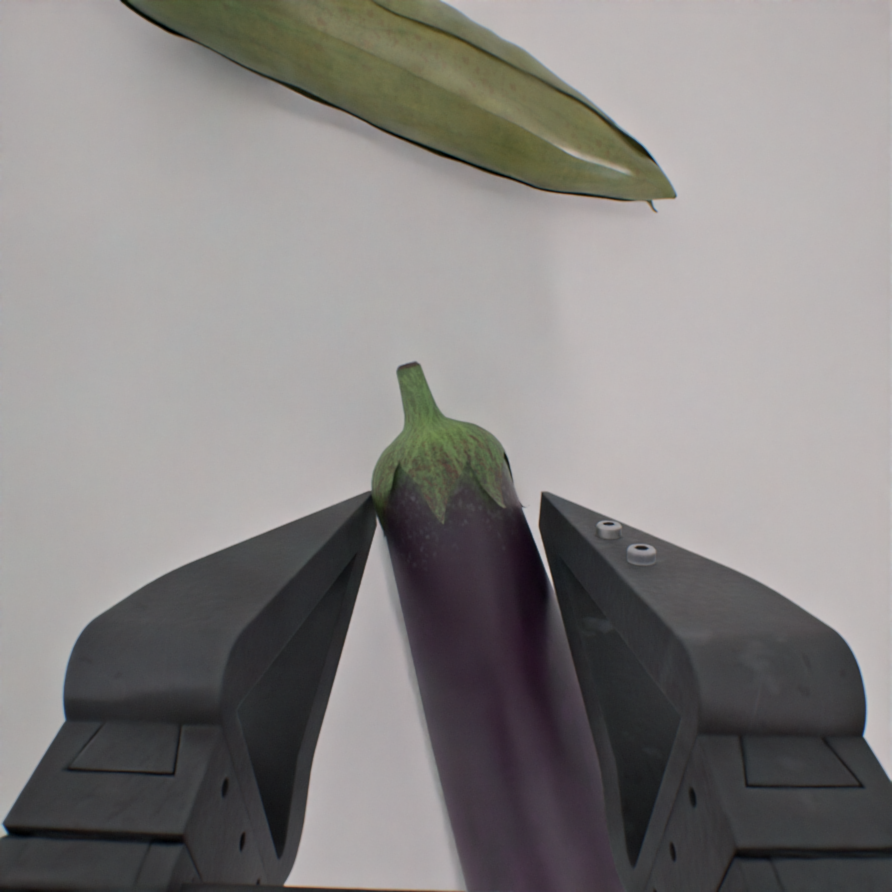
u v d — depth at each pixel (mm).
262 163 179
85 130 179
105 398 169
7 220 175
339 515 123
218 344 171
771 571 167
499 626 123
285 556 99
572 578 124
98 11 184
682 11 188
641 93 184
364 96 156
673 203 180
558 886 117
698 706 68
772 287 177
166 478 166
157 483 166
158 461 167
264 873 87
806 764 65
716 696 68
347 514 124
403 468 129
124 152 178
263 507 166
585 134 155
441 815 157
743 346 175
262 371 171
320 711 110
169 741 69
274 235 176
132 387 169
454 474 126
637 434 171
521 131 153
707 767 65
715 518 168
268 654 83
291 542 106
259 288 174
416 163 180
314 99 172
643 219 179
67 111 180
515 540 129
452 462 127
